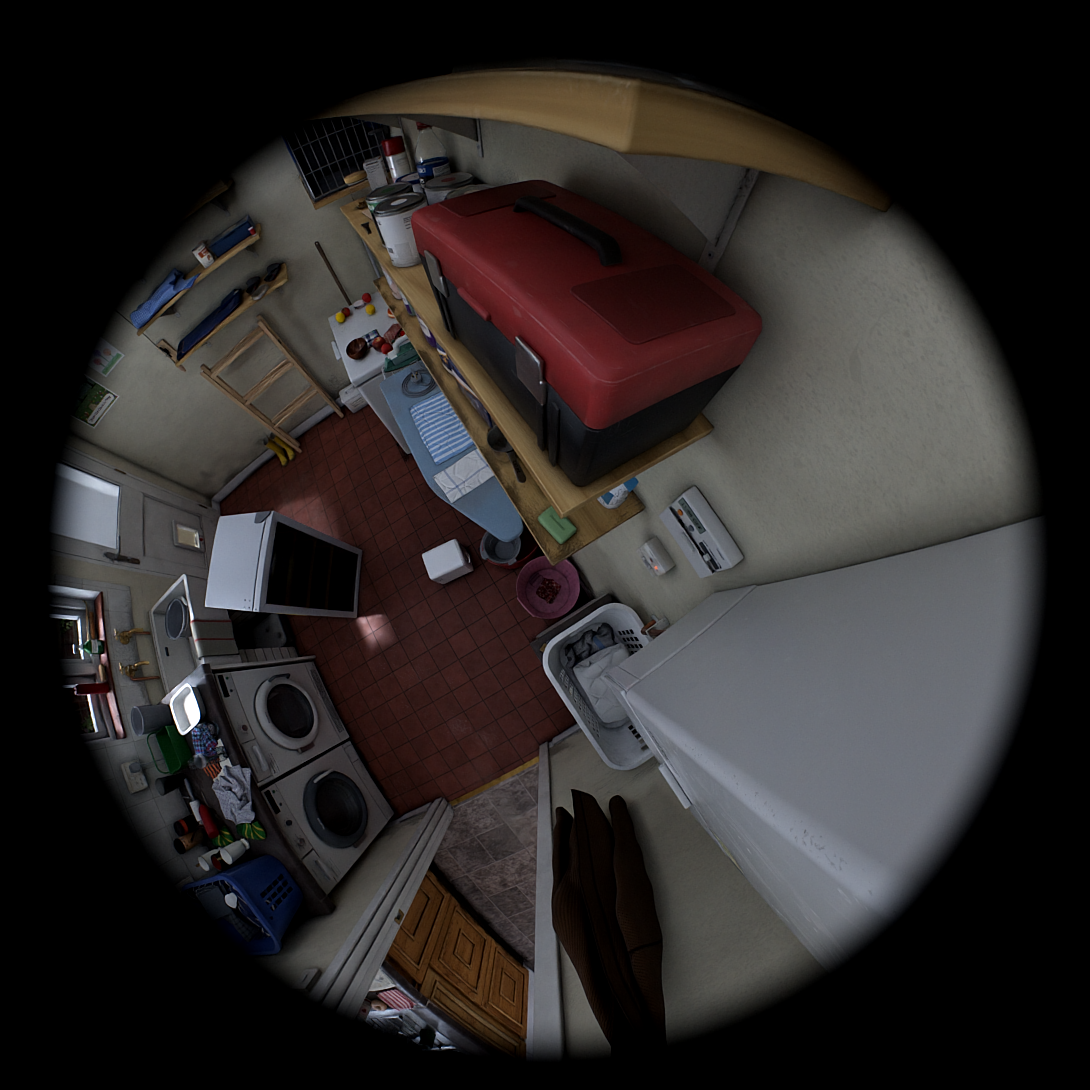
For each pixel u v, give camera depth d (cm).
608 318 17.9
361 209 54.5
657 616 99.7
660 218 22.5
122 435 97.3
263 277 101.0
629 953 26.5
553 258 19.9
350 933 56.9
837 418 21.2
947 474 13.7
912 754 7.3
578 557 162.2
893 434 16.8
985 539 11.1
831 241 12.1
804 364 21.2
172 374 102.4
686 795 39.2
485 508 111.8
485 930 134.1
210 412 141.8
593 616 105.5
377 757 167.7
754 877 22.1
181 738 80.2
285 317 131.6
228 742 84.8
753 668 24.5
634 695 37.6
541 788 119.6
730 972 21.8
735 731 18.5
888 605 16.4
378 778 164.4
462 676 181.6
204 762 70.3
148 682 88.3
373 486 206.9
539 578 188.7
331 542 159.9
